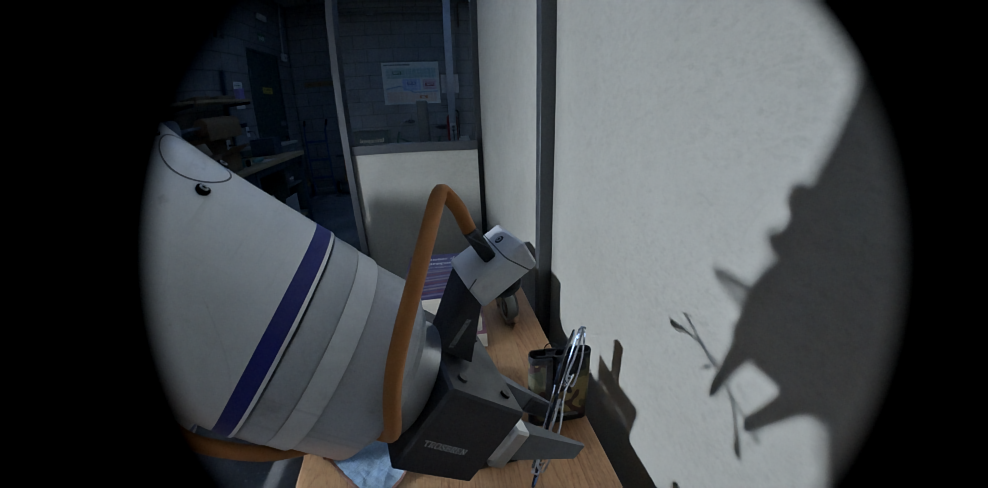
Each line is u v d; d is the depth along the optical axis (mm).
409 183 1609
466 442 169
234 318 97
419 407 157
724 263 279
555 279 741
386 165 1551
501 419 174
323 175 5445
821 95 180
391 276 163
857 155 165
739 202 257
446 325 176
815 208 196
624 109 404
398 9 4809
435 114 5550
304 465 419
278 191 3559
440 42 5148
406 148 1536
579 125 536
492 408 168
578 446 244
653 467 415
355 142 4891
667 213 348
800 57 188
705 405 315
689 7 274
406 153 1554
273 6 3984
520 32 802
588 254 555
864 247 167
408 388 145
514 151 999
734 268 269
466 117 5693
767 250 236
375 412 130
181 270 87
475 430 168
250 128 3550
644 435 433
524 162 898
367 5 4674
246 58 3394
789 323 222
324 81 4909
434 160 1598
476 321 177
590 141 504
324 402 117
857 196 168
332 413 121
